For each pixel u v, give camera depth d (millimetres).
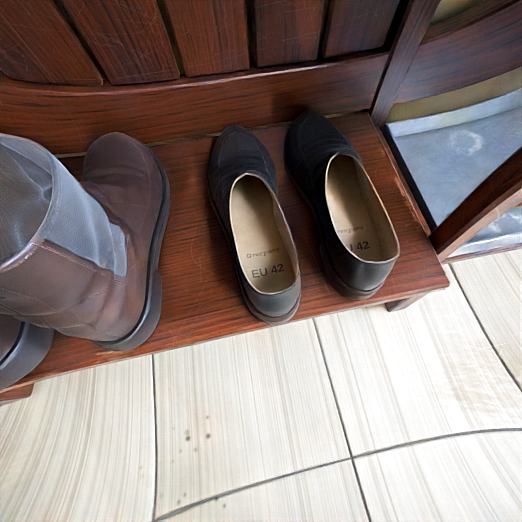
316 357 439
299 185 404
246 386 423
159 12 330
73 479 385
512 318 463
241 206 387
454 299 475
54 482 386
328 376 430
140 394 419
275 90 413
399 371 431
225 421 405
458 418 408
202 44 355
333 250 320
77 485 383
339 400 416
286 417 407
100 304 234
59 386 425
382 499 373
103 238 237
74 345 329
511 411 414
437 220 459
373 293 332
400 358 439
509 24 435
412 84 456
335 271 335
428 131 534
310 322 460
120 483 381
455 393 420
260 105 429
